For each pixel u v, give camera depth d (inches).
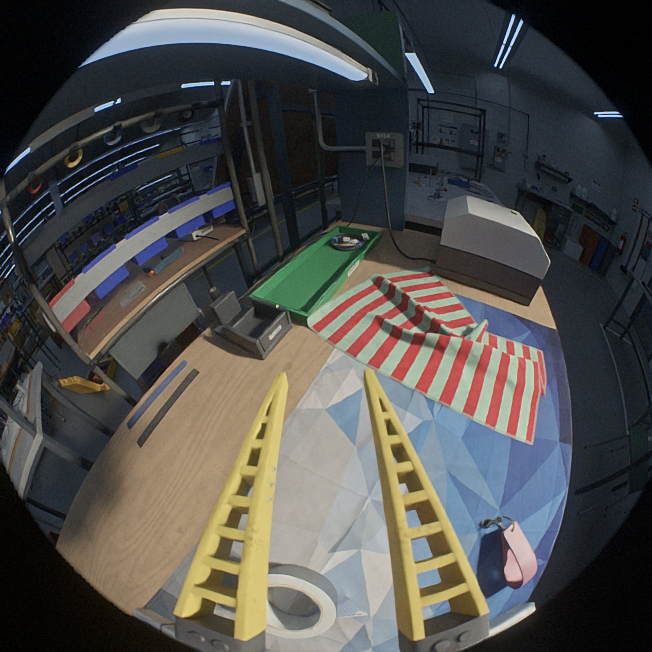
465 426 10.63
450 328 15.94
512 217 15.84
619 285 58.83
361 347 15.55
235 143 32.24
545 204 96.65
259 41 3.64
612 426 21.30
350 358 15.03
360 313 17.99
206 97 154.19
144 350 27.26
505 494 7.00
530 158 85.15
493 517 6.27
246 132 23.20
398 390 12.99
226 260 100.34
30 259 6.37
